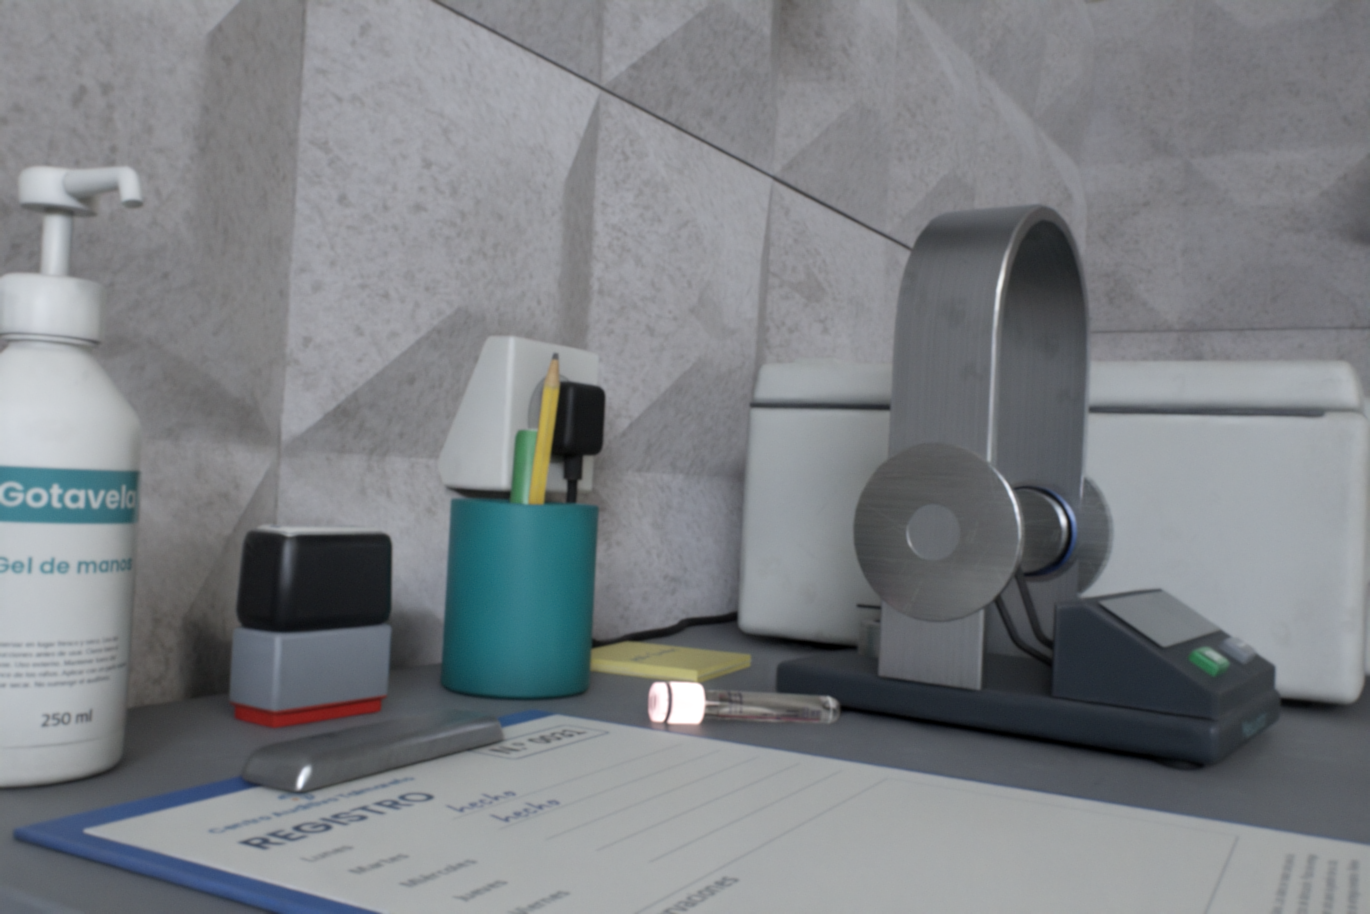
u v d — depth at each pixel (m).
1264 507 0.638
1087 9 1.908
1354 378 0.627
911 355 0.541
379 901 0.277
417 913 0.270
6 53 0.449
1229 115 1.784
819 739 0.499
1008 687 0.528
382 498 0.654
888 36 1.154
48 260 0.390
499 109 0.703
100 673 0.380
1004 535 0.513
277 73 0.587
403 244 0.641
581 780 0.396
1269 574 0.635
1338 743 0.549
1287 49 1.737
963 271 0.536
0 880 0.289
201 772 0.397
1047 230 0.587
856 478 0.751
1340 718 0.617
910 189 1.277
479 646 0.551
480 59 0.707
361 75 0.628
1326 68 1.716
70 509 0.371
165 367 0.534
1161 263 1.831
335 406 0.621
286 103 0.597
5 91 0.449
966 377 0.526
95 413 0.378
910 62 1.275
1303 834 0.379
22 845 0.315
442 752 0.414
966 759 0.475
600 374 0.828
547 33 0.767
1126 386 0.678
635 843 0.330
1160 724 0.477
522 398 0.688
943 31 1.380
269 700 0.466
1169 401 0.666
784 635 0.773
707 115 0.933
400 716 0.502
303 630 0.476
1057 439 0.628
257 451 0.593
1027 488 0.628
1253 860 0.345
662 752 0.443
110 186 0.368
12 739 0.363
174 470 0.550
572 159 0.753
